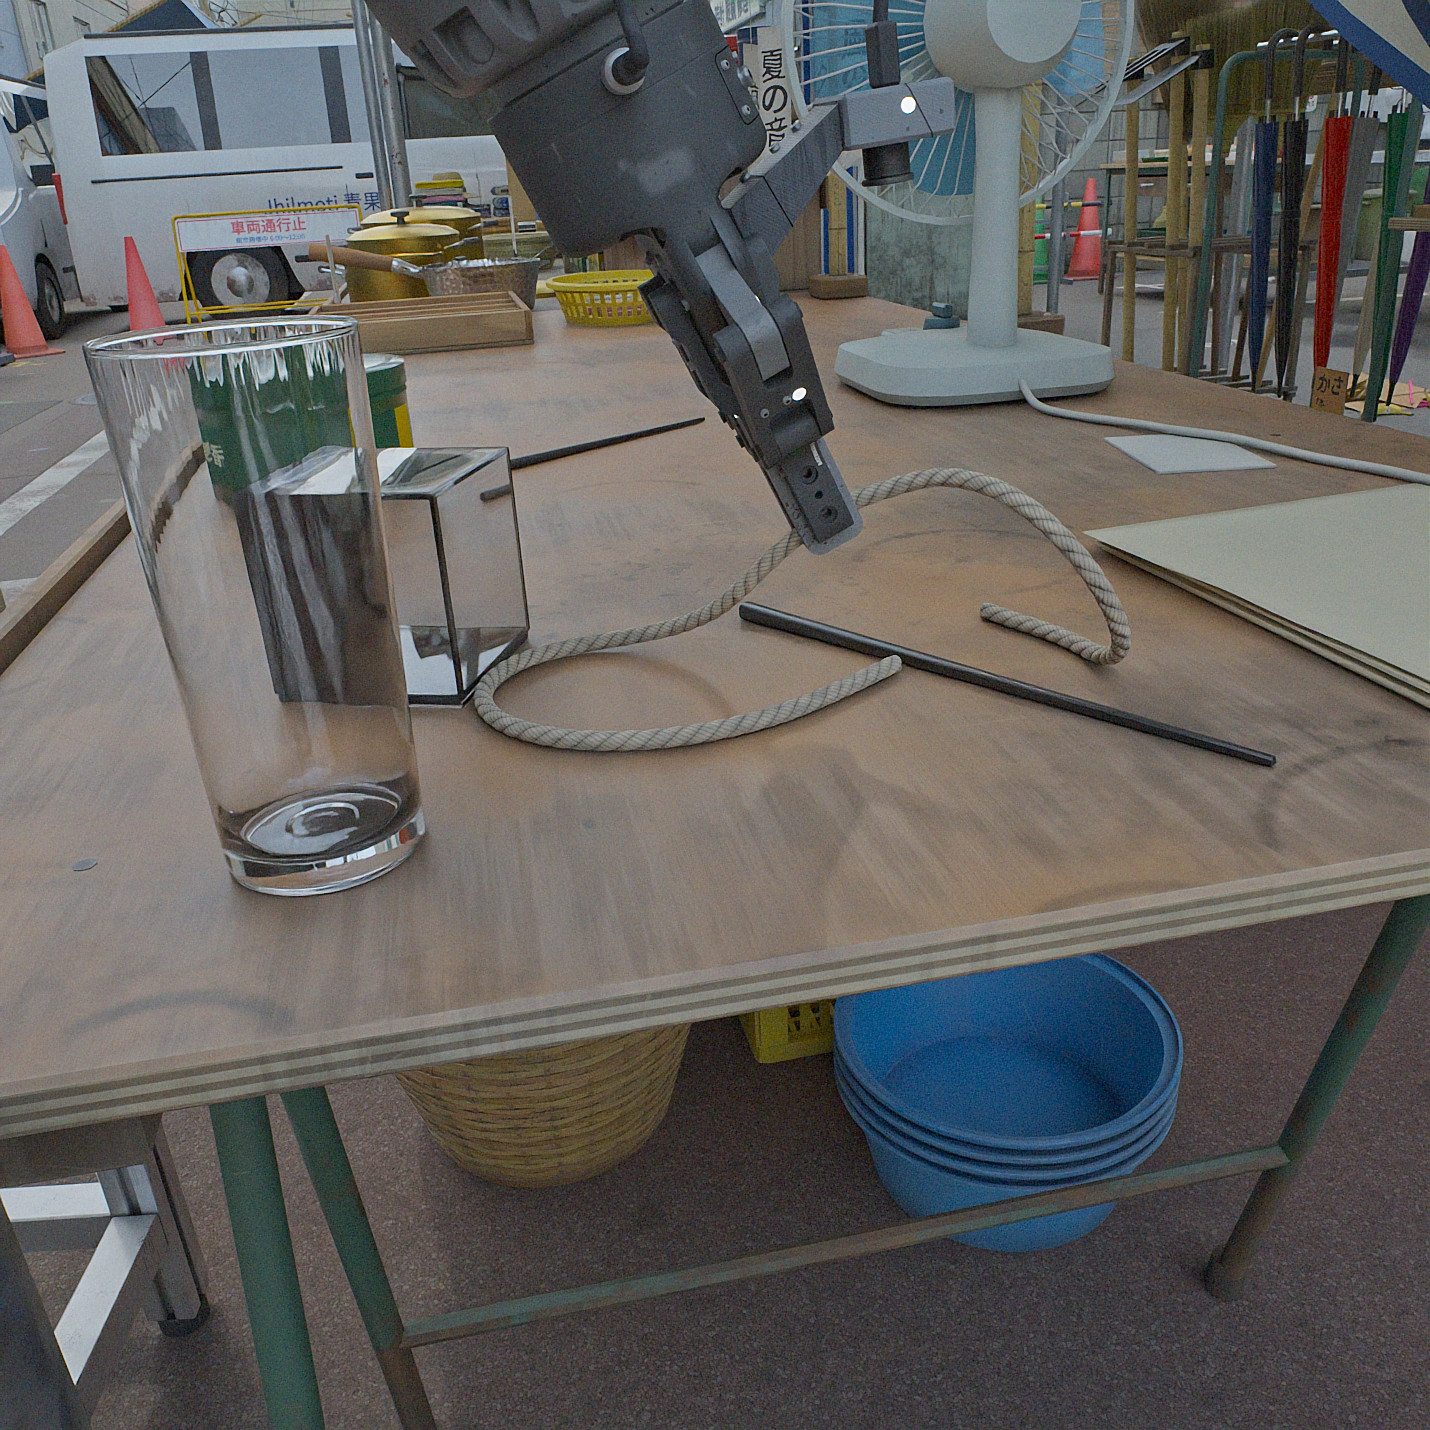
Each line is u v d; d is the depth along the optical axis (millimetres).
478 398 1097
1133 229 3568
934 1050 1204
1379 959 744
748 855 338
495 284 1766
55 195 9346
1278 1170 880
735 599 455
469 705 446
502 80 350
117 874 346
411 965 298
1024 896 312
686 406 1003
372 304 1663
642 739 399
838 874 327
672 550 618
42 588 573
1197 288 3262
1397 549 523
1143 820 345
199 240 8001
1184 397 930
